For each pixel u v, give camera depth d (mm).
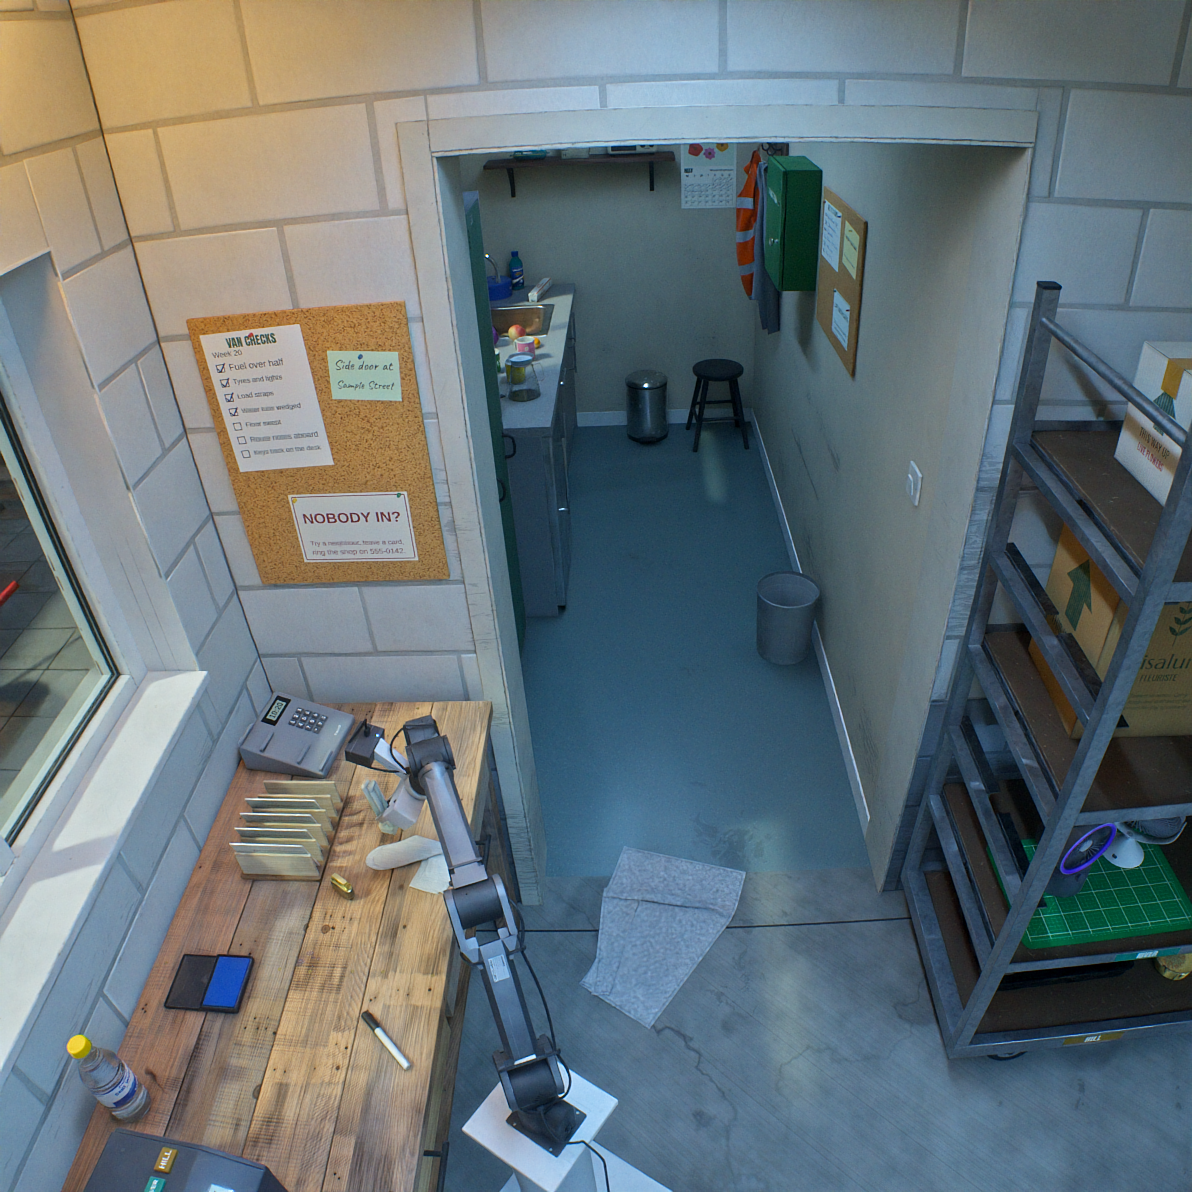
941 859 2497
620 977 2394
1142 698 1560
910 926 2476
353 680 2111
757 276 4073
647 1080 2141
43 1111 1149
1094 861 1952
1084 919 1825
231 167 1435
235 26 1302
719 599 3871
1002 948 1685
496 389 3032
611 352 5142
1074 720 1607
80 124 1325
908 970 2356
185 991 1435
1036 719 1679
